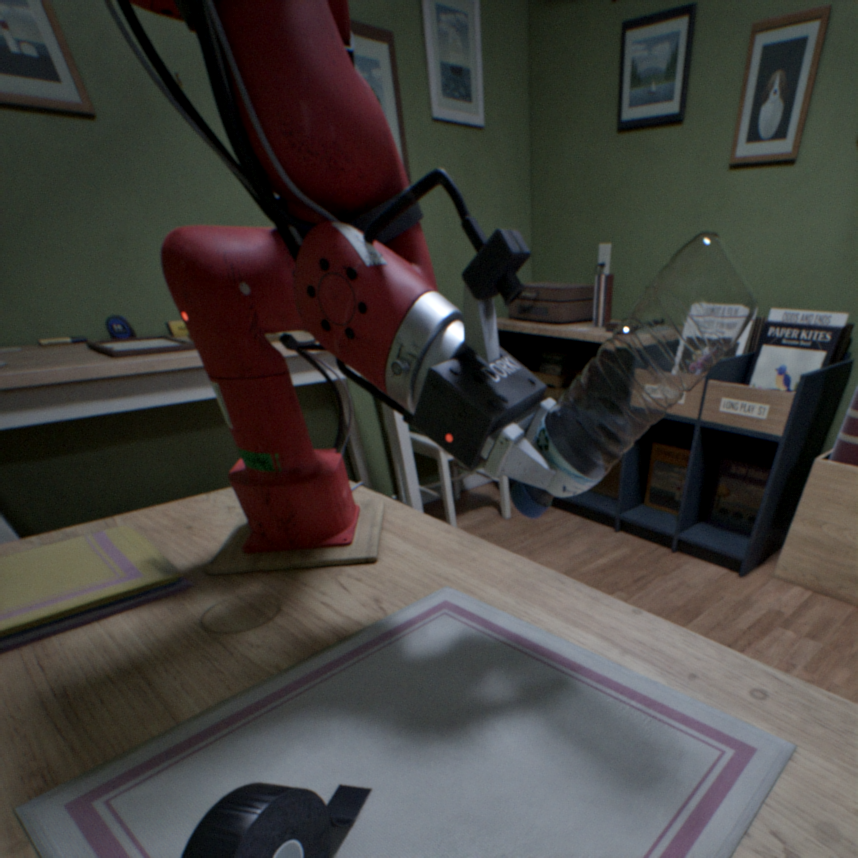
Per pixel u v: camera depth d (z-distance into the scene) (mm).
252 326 473
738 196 1974
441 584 556
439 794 341
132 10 264
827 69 1653
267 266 460
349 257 314
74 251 1552
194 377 1522
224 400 506
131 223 1608
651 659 457
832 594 2155
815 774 358
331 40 282
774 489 2039
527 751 371
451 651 462
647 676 439
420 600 528
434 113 2039
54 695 415
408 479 2210
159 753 367
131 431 1849
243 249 447
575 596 539
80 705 406
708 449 2207
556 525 2705
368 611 514
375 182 335
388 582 558
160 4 315
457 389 320
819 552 2100
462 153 2196
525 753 370
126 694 416
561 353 2826
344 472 633
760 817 331
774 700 417
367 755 367
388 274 321
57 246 1524
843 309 1939
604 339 2116
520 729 388
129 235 1617
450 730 387
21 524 1758
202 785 346
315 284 321
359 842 313
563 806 335
